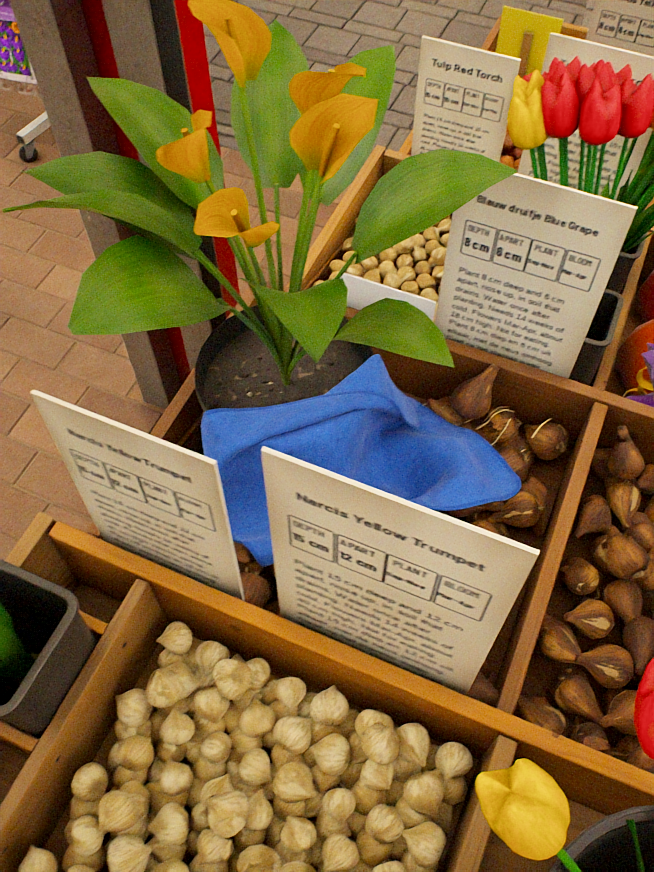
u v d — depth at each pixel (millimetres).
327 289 581
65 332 2068
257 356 872
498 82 1104
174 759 663
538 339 886
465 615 523
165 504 590
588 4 1893
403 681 626
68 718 616
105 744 704
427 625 562
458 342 943
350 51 2756
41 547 701
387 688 637
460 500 825
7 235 2264
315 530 517
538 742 600
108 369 2001
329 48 2757
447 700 618
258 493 820
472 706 615
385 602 561
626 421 896
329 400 797
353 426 794
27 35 1156
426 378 986
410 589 527
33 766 596
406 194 669
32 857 573
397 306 657
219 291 1563
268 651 697
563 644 767
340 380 853
